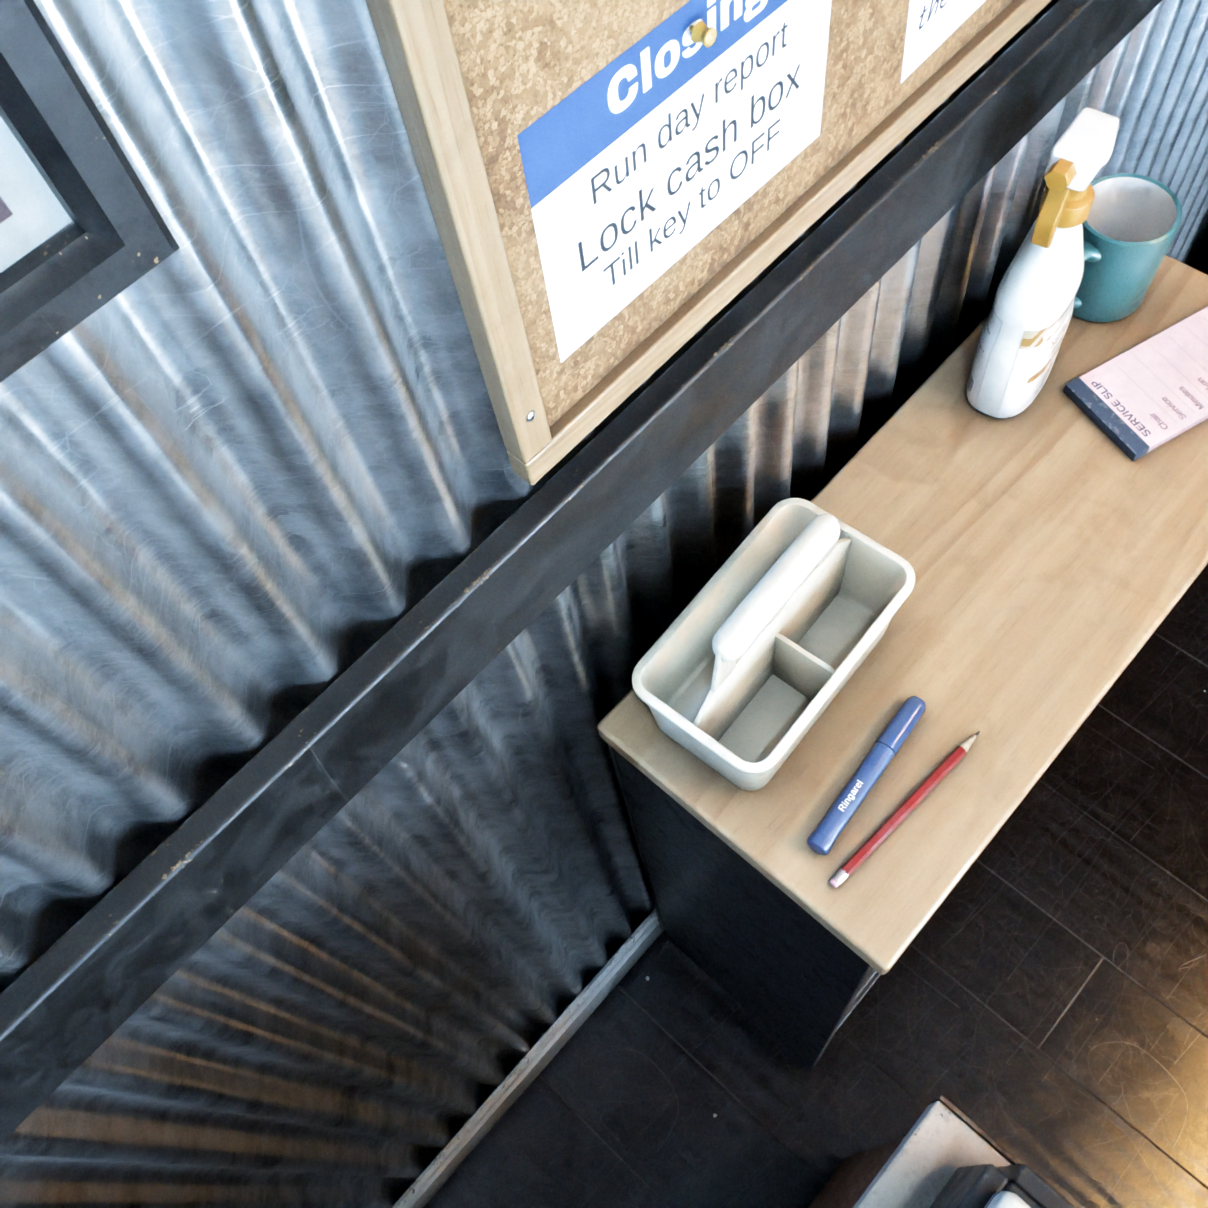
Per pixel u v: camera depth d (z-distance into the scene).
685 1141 1.437
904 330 0.960
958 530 0.904
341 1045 0.931
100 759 0.473
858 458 0.946
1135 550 0.880
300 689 0.579
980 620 0.866
